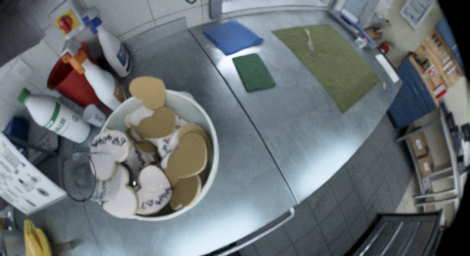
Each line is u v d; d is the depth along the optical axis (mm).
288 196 332
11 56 111
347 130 394
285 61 490
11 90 223
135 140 306
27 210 238
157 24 484
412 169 1098
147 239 290
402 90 1039
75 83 309
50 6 173
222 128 397
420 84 717
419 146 893
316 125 400
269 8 622
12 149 151
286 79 459
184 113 377
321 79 464
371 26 1169
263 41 529
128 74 473
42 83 342
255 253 969
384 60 571
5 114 239
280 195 334
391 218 717
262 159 367
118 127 340
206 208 325
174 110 380
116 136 215
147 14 425
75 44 197
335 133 391
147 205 232
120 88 374
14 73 199
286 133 392
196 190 226
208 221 314
